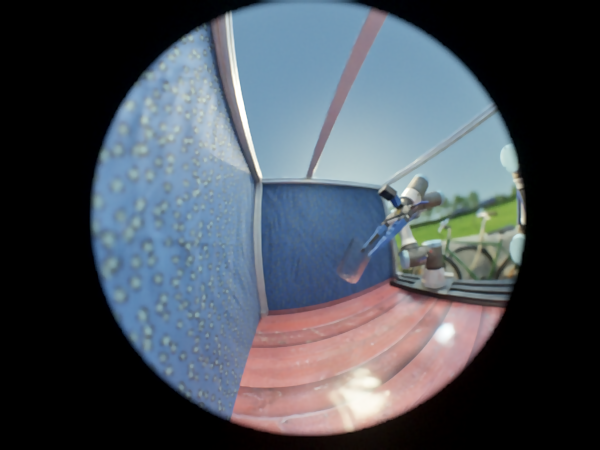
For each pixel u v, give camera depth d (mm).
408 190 241
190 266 97
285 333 255
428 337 86
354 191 661
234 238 264
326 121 264
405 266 338
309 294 458
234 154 246
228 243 227
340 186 646
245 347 148
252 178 446
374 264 565
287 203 551
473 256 385
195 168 112
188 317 60
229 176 235
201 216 136
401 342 122
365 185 659
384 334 177
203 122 99
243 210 346
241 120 199
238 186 298
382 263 578
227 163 216
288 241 505
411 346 94
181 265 81
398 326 183
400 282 418
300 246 511
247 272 324
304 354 166
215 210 180
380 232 278
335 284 494
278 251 484
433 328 100
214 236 172
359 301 410
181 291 68
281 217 527
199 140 105
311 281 478
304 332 261
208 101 87
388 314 258
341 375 89
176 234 81
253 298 323
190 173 103
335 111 229
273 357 149
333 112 232
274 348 183
